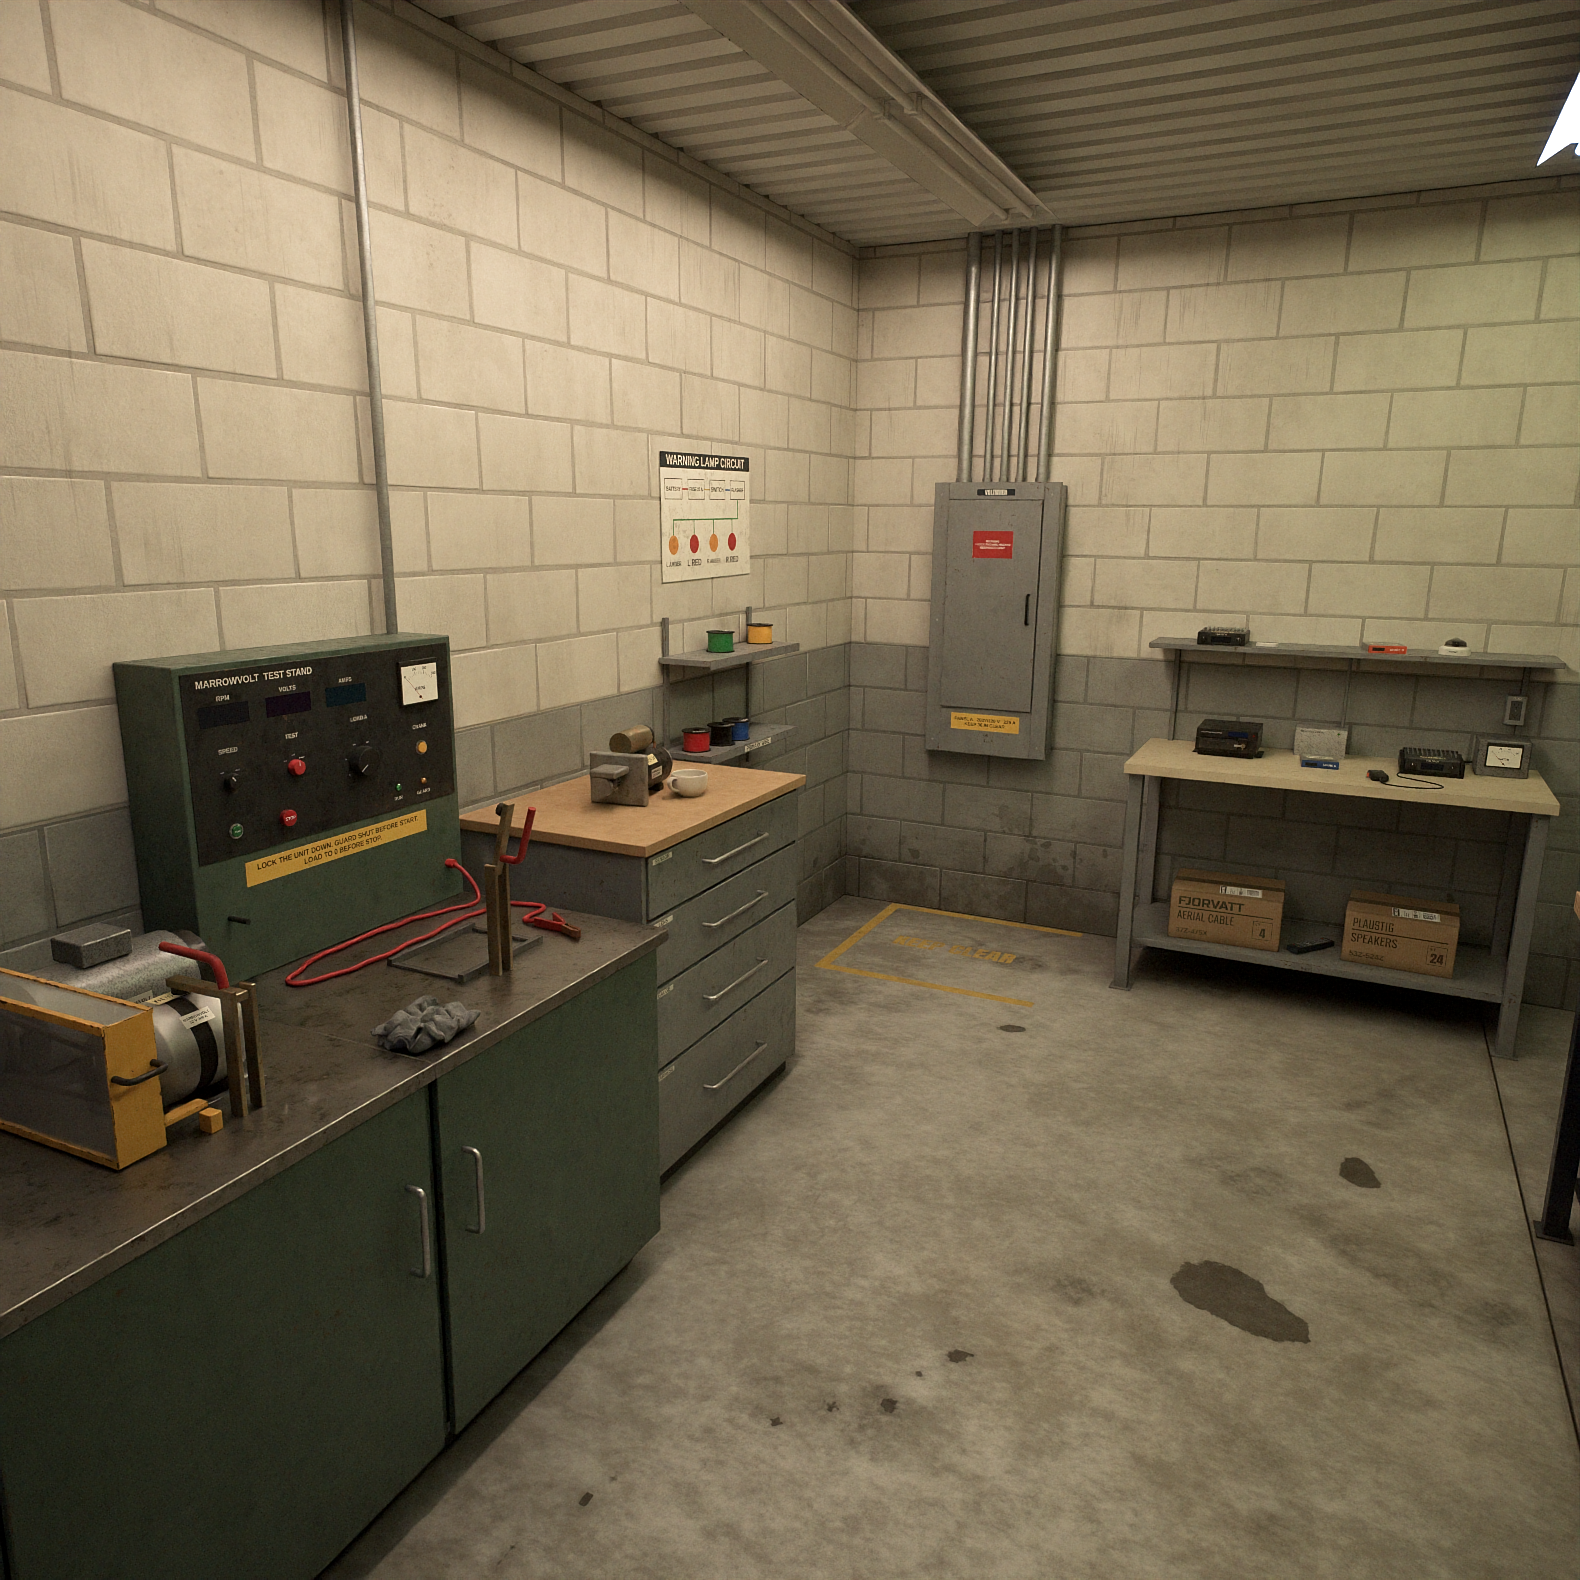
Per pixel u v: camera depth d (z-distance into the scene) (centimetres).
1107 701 494.6
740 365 421.2
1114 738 496.3
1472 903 450.3
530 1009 224.4
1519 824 431.7
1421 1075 390.2
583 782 351.0
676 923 304.4
